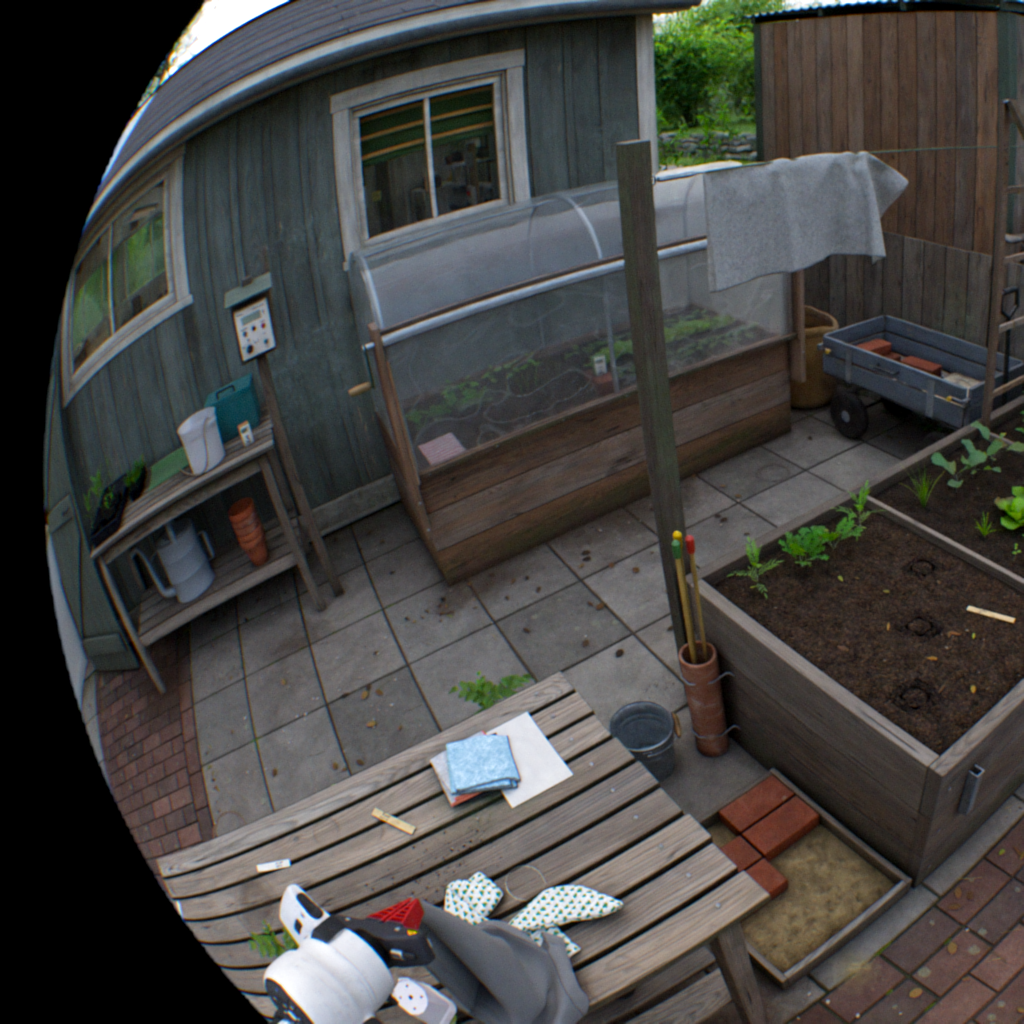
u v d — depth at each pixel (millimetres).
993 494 2310
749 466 3525
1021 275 3144
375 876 831
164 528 2222
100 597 1668
